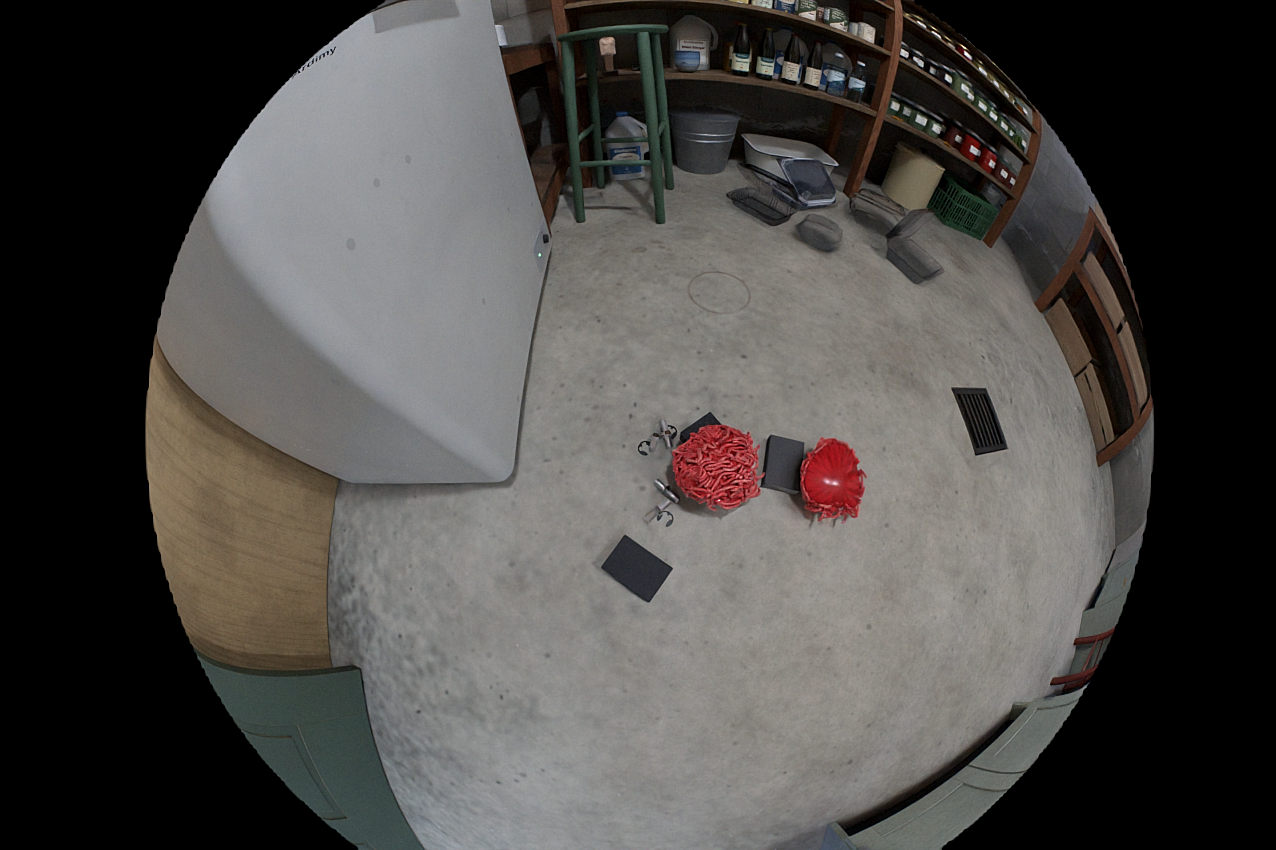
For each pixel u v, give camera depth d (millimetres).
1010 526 479
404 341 273
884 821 174
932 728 323
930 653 405
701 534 540
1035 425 580
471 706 414
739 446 492
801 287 771
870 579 486
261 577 290
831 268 809
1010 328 746
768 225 895
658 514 542
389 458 409
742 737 391
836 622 462
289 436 305
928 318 737
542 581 515
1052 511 464
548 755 381
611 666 455
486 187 410
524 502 572
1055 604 340
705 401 641
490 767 359
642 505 564
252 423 250
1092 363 505
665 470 588
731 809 320
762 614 480
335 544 531
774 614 478
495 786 338
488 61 280
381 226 210
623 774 367
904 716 357
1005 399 621
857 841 153
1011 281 895
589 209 958
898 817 162
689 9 483
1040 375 658
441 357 344
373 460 414
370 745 312
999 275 898
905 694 379
